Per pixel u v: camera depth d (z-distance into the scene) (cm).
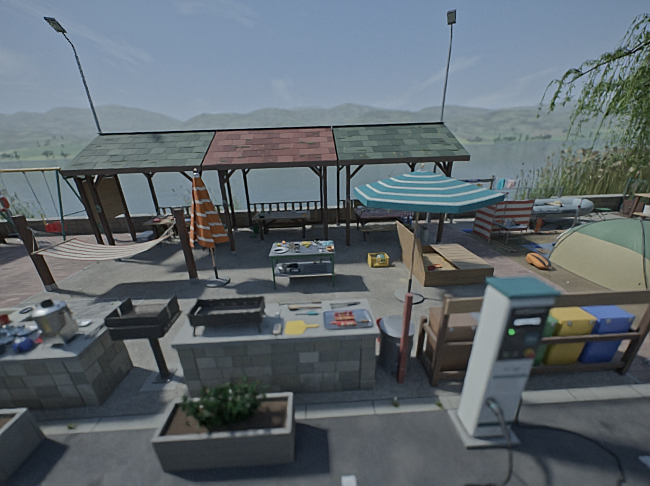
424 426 240.5
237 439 201.6
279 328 252.7
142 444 233.8
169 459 207.0
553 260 550.7
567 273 506.3
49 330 246.0
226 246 715.1
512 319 178.0
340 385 274.1
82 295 488.7
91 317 420.9
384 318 299.6
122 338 258.5
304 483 202.6
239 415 205.1
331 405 263.2
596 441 222.2
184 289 497.3
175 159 556.3
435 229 795.7
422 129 636.6
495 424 218.3
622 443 221.6
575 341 265.7
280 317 275.3
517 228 641.4
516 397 207.5
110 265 618.0
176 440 199.1
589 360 286.8
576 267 499.0
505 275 507.0
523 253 603.5
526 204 704.8
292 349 253.8
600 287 454.7
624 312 273.5
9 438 214.1
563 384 276.9
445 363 279.3
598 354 283.8
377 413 253.7
